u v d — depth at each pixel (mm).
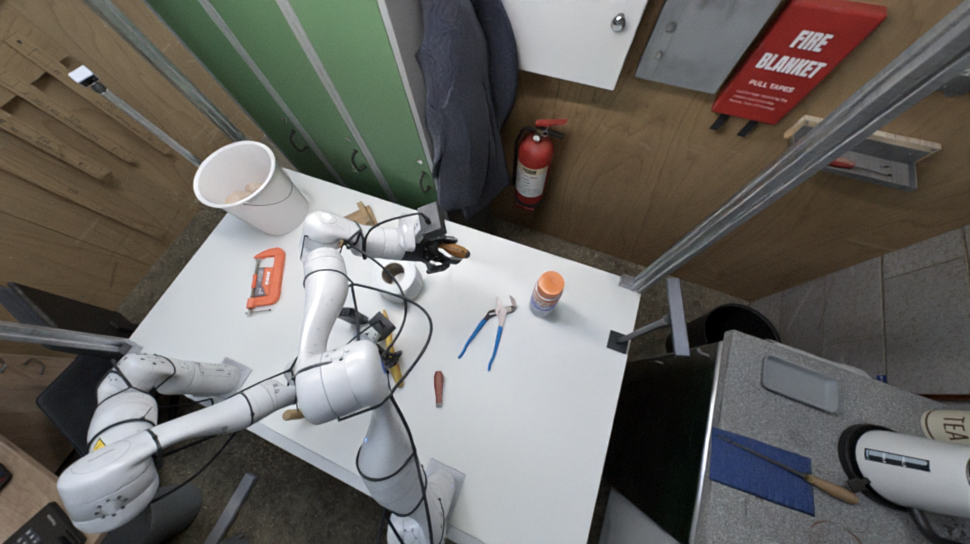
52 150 1557
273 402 653
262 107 1197
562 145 1346
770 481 769
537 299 922
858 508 740
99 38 1607
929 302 997
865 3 660
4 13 1323
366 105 934
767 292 1671
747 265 1546
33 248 1644
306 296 505
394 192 1393
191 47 1034
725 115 952
